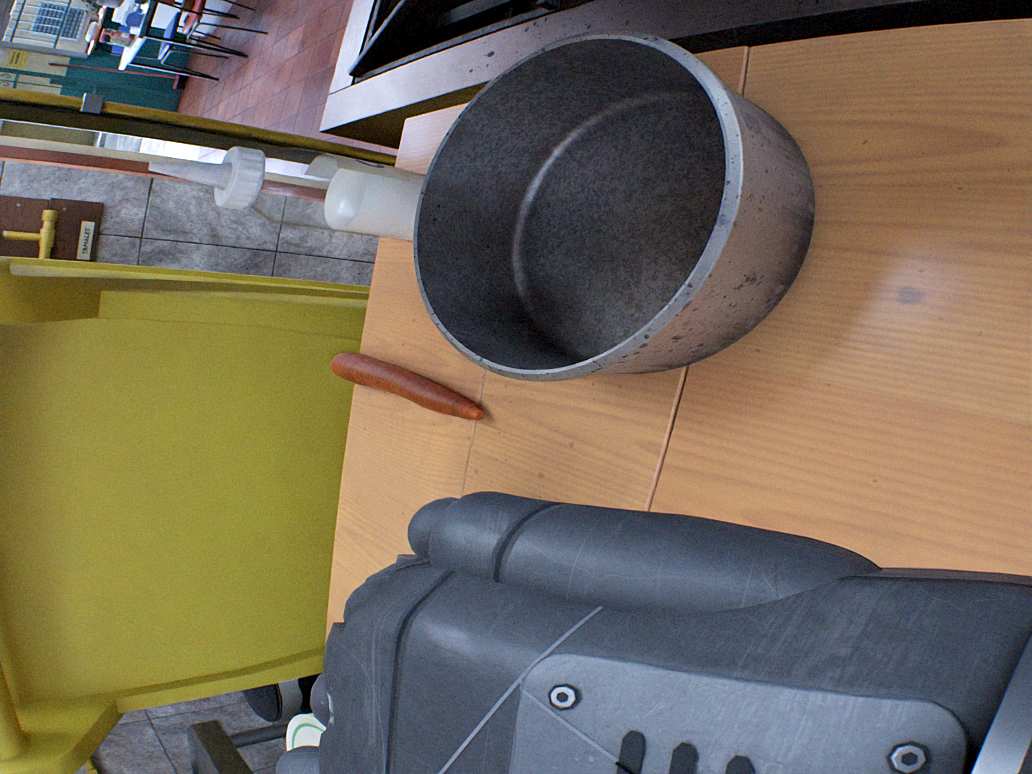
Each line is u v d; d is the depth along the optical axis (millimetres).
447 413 411
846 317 238
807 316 250
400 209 405
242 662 927
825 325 245
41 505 690
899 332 222
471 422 414
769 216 217
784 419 258
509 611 70
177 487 799
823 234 244
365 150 773
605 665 59
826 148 239
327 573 986
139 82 5266
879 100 220
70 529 720
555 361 314
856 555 63
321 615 1000
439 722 66
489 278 359
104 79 5059
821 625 53
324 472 935
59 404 679
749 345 271
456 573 79
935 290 211
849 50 226
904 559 217
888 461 225
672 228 295
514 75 284
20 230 1289
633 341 228
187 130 629
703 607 61
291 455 894
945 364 209
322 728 479
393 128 684
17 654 698
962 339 204
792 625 55
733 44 344
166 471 785
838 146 235
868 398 231
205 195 1546
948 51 196
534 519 77
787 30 309
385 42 624
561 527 75
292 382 865
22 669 705
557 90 299
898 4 249
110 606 773
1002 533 191
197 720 1773
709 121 277
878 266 227
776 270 236
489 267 362
